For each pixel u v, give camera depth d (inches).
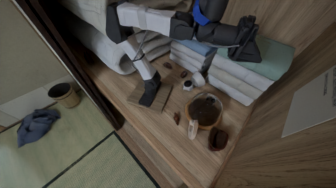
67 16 33.12
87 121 55.03
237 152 19.02
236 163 16.73
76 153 46.91
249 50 13.39
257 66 21.02
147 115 25.06
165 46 36.96
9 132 50.20
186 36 13.92
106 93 27.83
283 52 22.31
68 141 49.39
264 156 12.29
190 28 13.12
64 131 51.73
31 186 40.21
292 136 10.71
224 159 20.79
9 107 48.04
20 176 41.64
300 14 22.60
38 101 54.42
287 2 22.87
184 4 32.87
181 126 24.01
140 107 26.13
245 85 24.62
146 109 25.91
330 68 12.51
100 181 42.07
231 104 28.02
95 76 30.89
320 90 11.54
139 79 31.20
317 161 7.37
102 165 44.99
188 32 13.50
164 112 25.72
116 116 57.08
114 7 14.18
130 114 24.93
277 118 15.22
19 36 39.51
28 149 46.79
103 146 49.00
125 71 29.43
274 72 19.95
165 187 42.03
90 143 49.41
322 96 10.75
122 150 48.50
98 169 44.16
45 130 50.40
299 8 22.30
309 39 23.56
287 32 25.08
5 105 46.79
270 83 21.46
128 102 26.48
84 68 32.45
